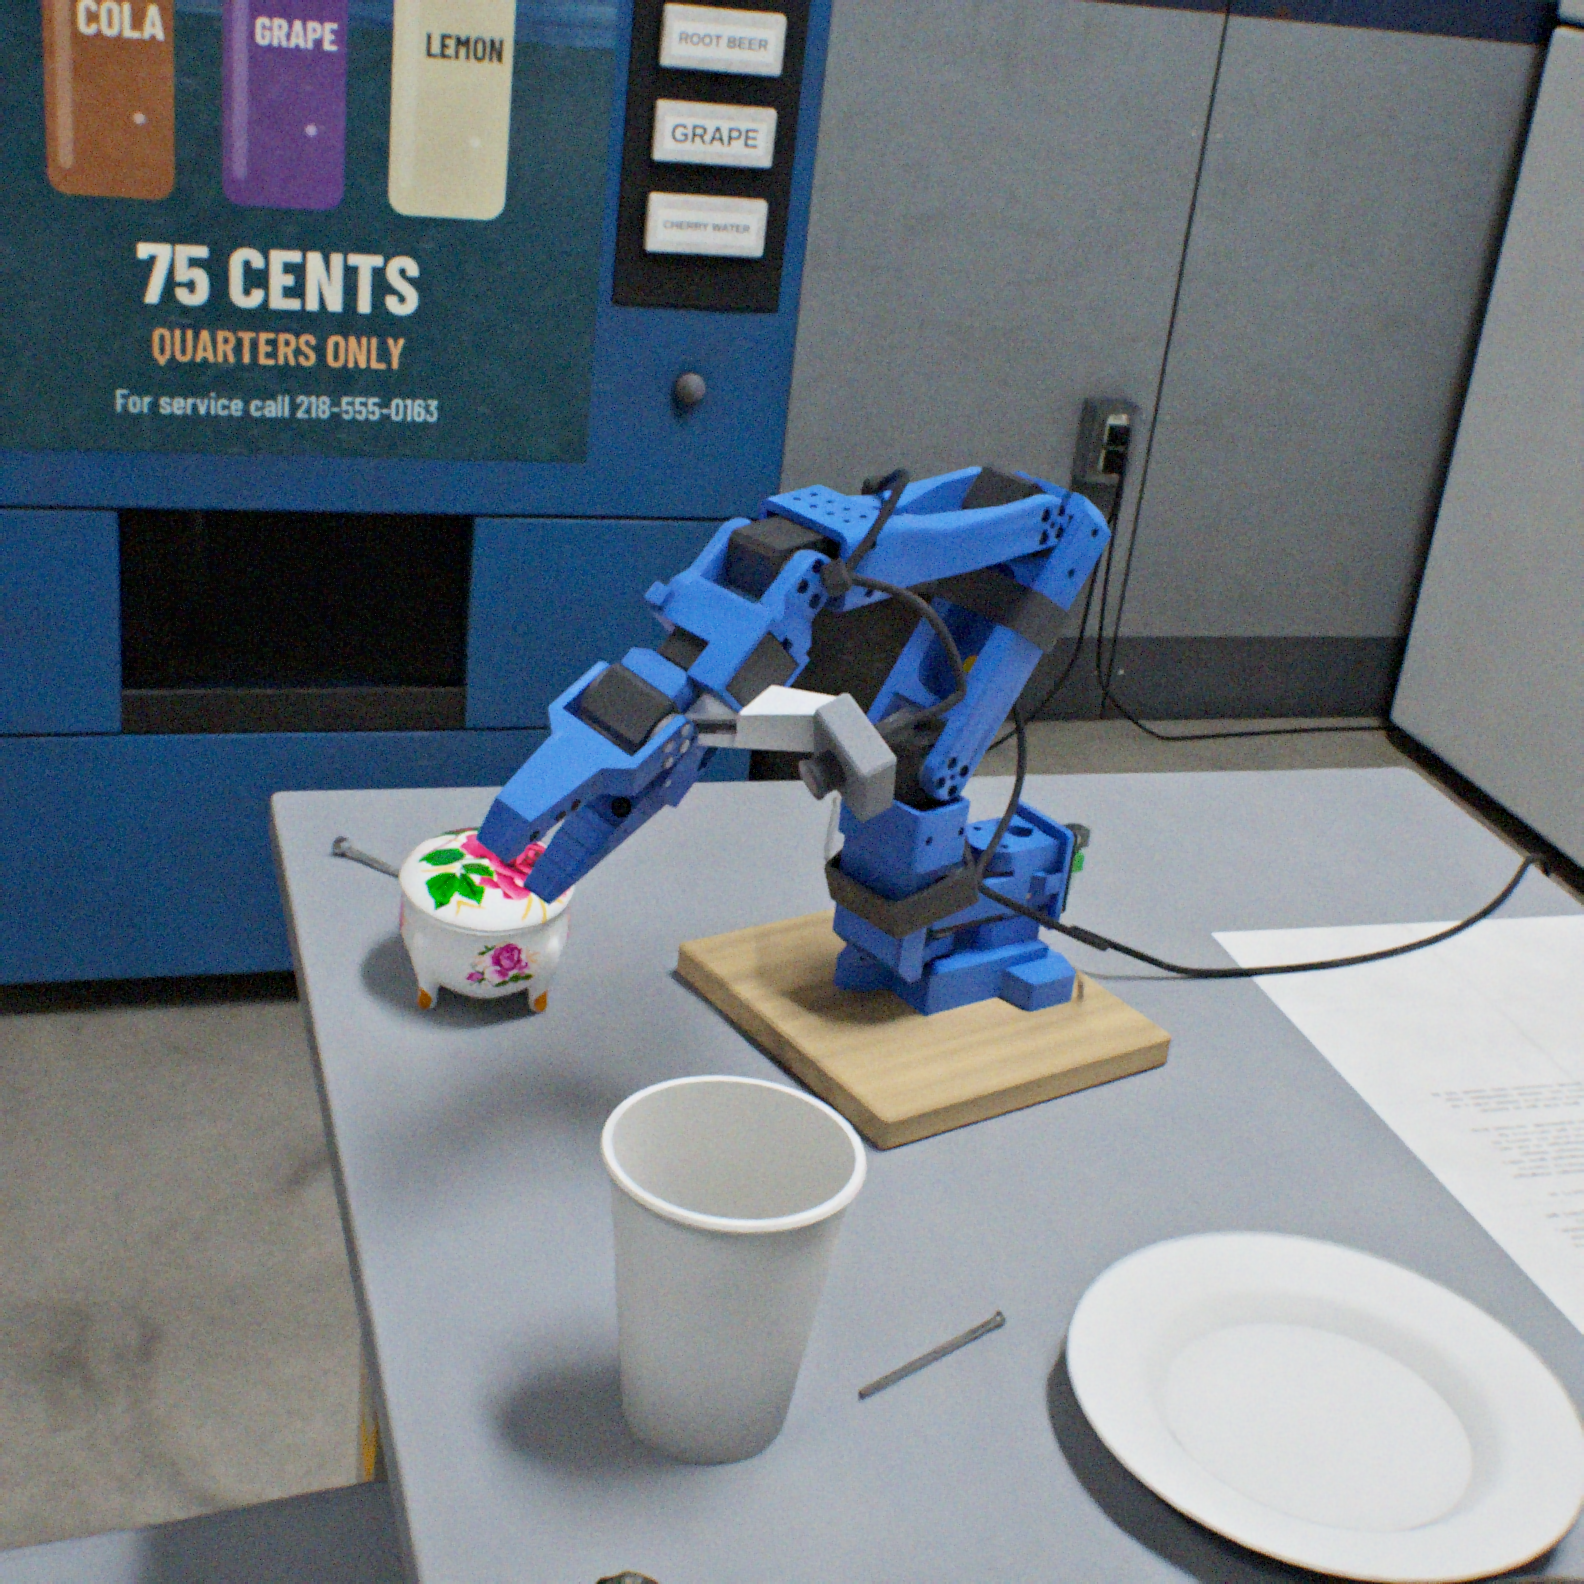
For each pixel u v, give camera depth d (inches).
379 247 81.45
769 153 83.63
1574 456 119.31
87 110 76.55
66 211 77.74
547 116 81.22
